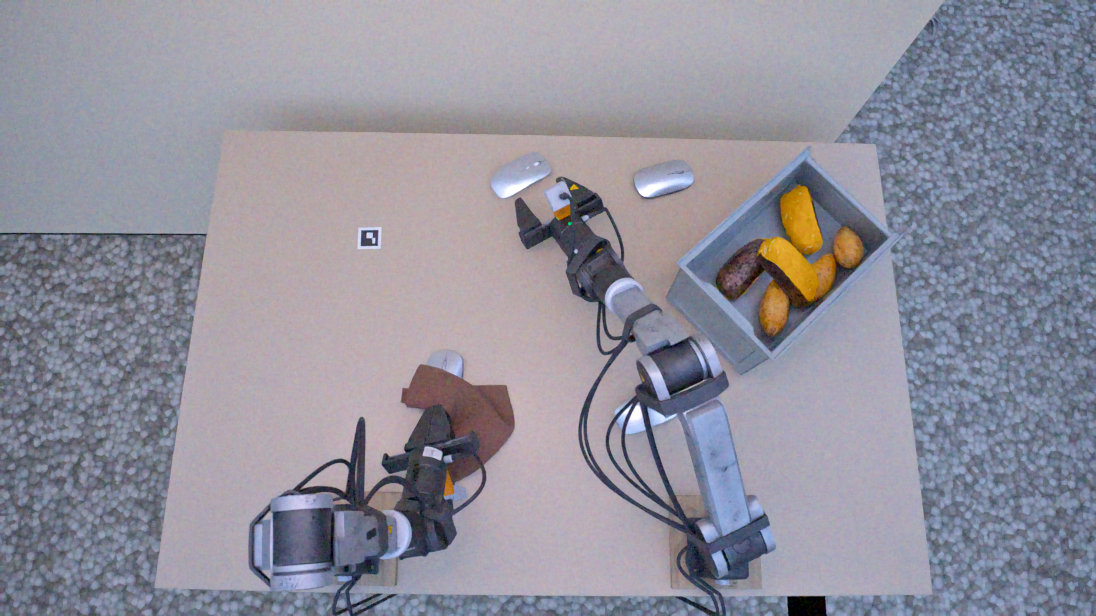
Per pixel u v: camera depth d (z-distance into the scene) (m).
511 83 1.377
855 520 1.177
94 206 1.905
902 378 1.248
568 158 1.354
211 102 1.433
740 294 1.254
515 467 1.188
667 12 1.182
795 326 1.199
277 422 1.199
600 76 1.355
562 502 1.174
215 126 1.521
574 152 1.358
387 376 1.227
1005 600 1.864
